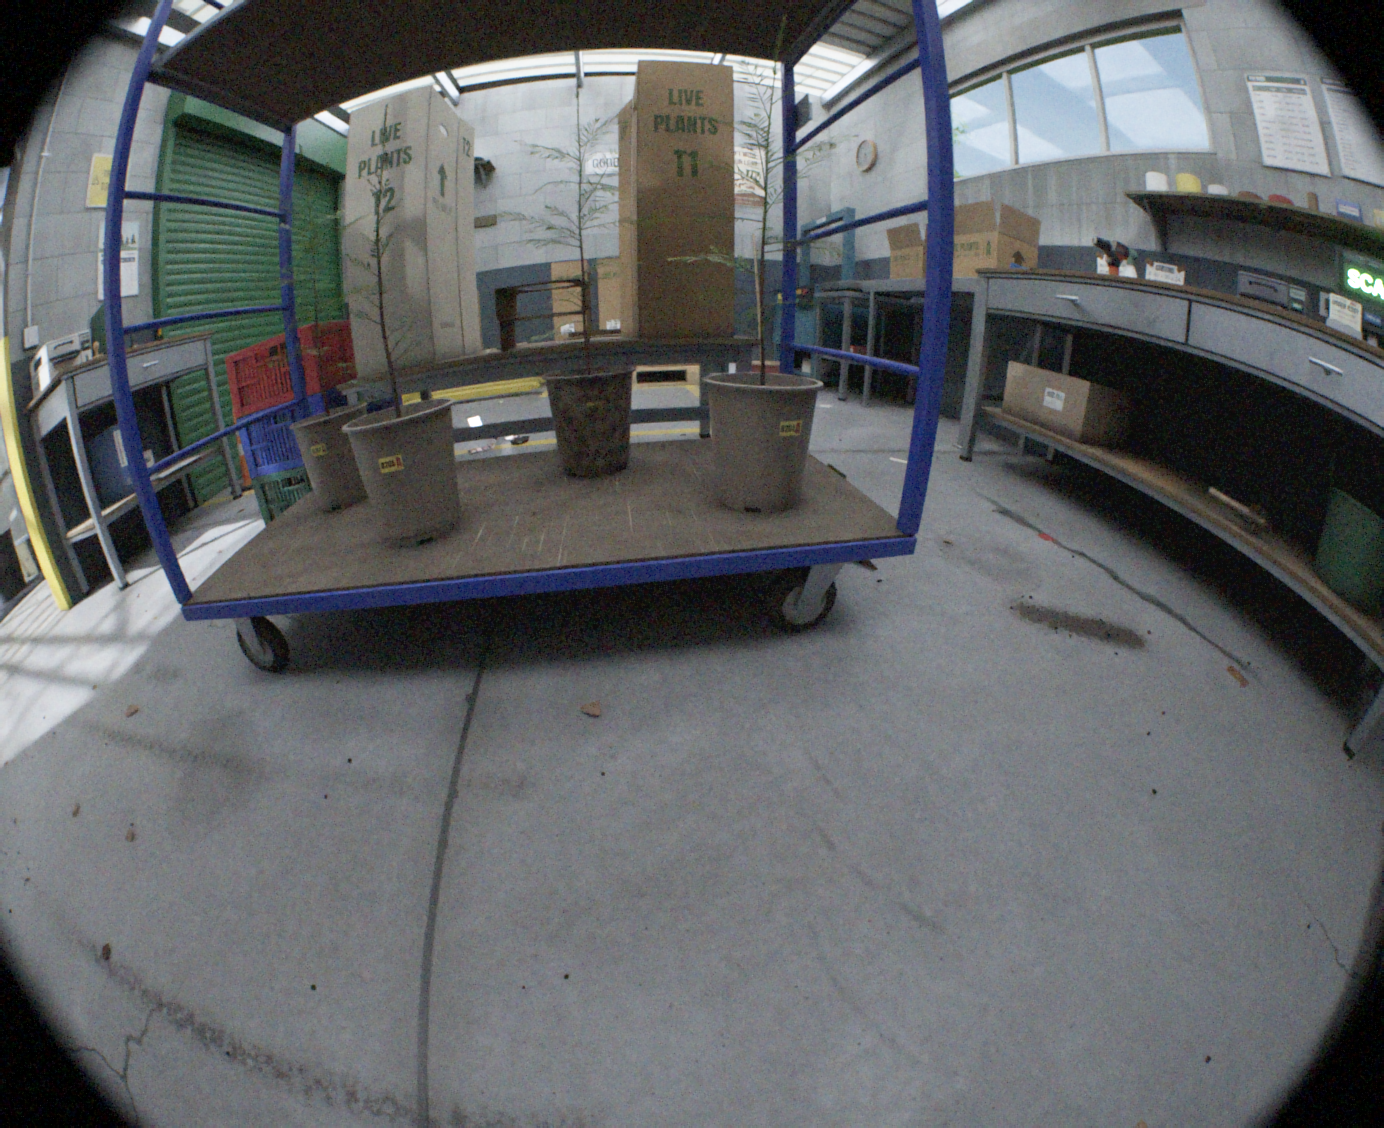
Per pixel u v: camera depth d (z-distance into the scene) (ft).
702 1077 0.726
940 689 2.079
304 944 0.823
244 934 0.731
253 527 4.054
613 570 1.944
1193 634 2.176
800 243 2.823
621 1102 0.643
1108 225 3.725
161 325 1.106
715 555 2.017
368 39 1.039
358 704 1.914
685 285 3.669
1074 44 2.304
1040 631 2.422
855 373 12.436
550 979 0.975
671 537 2.128
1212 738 1.377
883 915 1.153
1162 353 3.636
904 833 1.424
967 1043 0.688
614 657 2.355
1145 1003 0.515
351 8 0.690
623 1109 0.623
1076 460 5.654
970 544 3.484
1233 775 1.121
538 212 10.378
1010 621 2.535
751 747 1.844
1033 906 1.040
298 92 1.181
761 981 0.999
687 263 3.571
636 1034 0.844
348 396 3.395
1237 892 0.627
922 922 1.103
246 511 4.609
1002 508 4.229
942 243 1.487
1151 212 2.696
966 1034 0.717
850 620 2.619
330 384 3.448
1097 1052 0.461
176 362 3.305
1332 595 1.096
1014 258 4.913
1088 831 1.230
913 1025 0.793
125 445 1.021
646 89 2.655
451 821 1.444
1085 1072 0.420
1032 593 2.806
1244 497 2.783
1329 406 0.873
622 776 1.711
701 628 2.576
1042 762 1.592
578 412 2.652
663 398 9.374
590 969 1.023
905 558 3.273
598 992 0.956
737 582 3.000
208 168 3.043
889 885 1.248
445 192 3.130
